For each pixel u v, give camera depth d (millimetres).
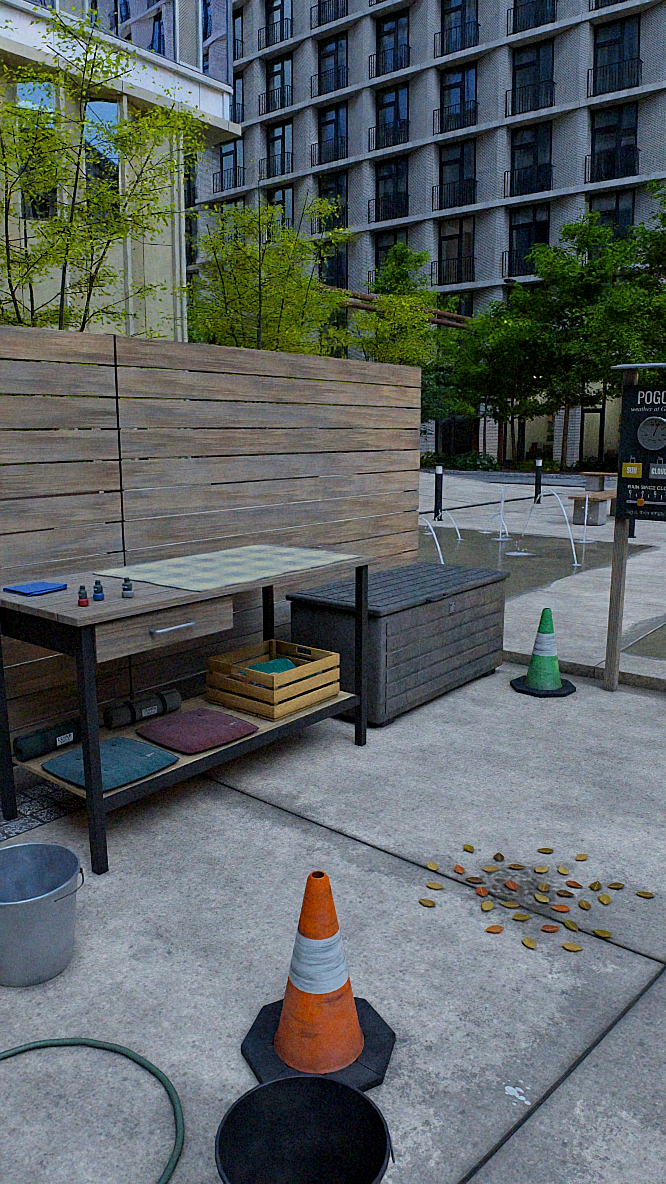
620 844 2723
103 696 3410
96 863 2532
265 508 4051
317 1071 1709
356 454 4576
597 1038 1828
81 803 3032
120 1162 1500
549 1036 1838
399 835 2804
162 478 3516
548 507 14950
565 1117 1605
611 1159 1500
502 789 3162
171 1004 1952
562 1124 1587
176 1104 1627
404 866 2600
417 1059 1774
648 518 4062
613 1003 1944
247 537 3974
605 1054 1776
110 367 3238
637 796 3085
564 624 5557
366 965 2106
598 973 2059
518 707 4108
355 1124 1377
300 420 4173
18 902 1916
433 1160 1509
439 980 2043
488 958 2130
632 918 2297
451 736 3721
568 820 2901
